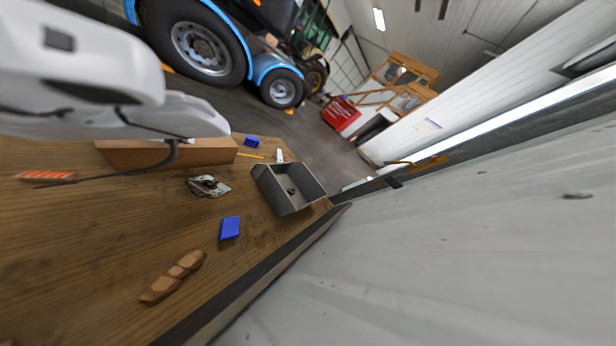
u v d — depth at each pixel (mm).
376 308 112
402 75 4771
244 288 174
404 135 4264
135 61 84
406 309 98
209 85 2047
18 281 134
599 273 82
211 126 159
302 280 196
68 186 192
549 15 2644
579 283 82
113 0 2216
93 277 157
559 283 85
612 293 73
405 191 447
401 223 255
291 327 143
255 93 3059
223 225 234
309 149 2583
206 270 213
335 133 5202
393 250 190
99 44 76
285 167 505
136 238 195
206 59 1892
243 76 2131
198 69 1820
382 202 460
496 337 68
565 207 134
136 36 1851
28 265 141
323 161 2567
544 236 117
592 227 107
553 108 315
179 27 1566
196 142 266
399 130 4327
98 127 114
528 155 280
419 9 4078
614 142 196
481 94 3090
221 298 177
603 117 282
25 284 135
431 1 3906
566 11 2471
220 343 167
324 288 160
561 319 72
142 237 199
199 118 139
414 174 527
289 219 371
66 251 158
